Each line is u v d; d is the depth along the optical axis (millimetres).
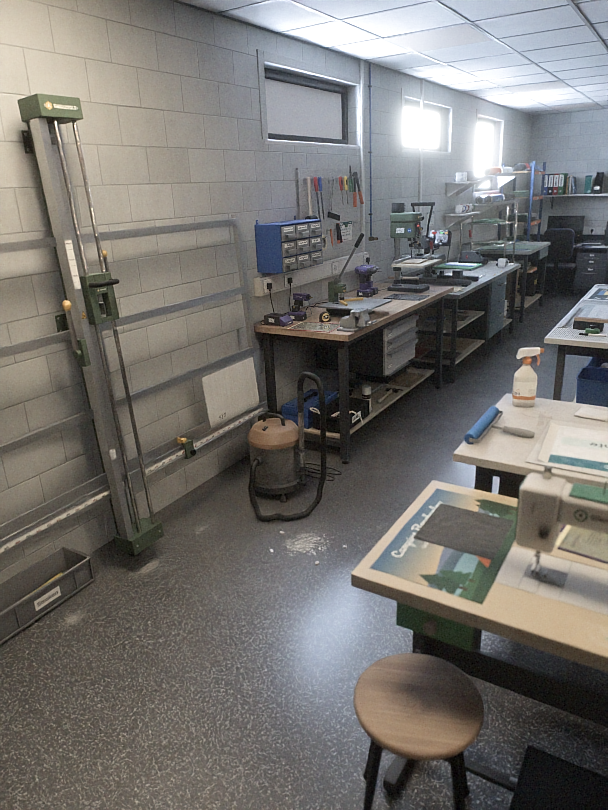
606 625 1334
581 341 3264
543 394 5121
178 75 3157
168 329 3370
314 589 2768
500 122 8162
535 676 1731
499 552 1613
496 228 8628
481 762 1905
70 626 2597
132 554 3082
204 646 2449
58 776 1919
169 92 3122
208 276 3587
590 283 9070
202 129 3365
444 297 5268
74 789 1875
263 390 4249
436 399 5117
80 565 2799
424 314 6113
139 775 1912
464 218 7032
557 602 1414
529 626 1342
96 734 2066
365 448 4227
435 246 5362
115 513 2992
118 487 2816
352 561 2962
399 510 3406
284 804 1802
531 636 1328
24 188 2529
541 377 5558
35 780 1909
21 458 2705
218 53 3383
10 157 2458
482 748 1952
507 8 3458
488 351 6476
